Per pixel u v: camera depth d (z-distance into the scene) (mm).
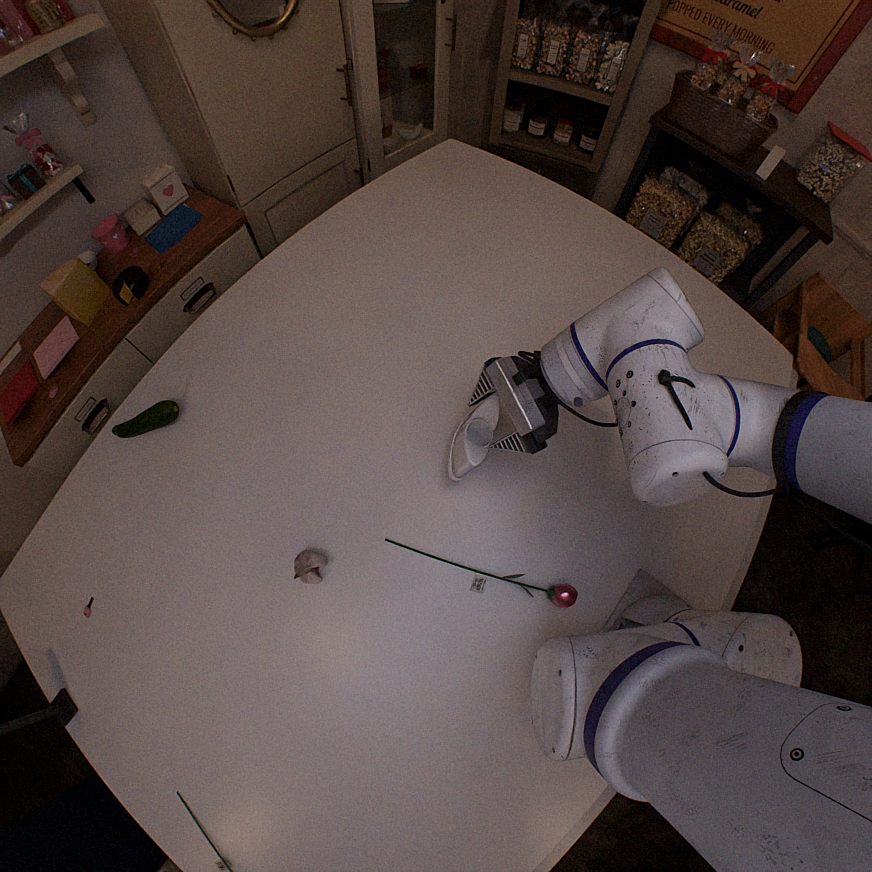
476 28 1144
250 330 752
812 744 98
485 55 1253
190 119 619
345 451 670
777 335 1209
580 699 296
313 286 793
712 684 193
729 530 637
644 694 238
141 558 577
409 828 437
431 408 703
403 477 659
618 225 917
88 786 571
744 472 681
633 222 1252
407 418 695
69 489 608
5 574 522
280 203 997
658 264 872
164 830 386
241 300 780
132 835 546
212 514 619
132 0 355
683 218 1106
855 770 75
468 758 493
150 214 793
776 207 1012
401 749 496
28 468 965
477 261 830
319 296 783
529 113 1303
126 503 611
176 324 858
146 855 525
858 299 988
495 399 578
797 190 784
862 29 452
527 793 467
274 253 831
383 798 458
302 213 1099
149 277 748
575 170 1265
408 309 775
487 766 488
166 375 711
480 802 460
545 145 1233
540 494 656
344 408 697
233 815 418
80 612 521
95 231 723
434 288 797
